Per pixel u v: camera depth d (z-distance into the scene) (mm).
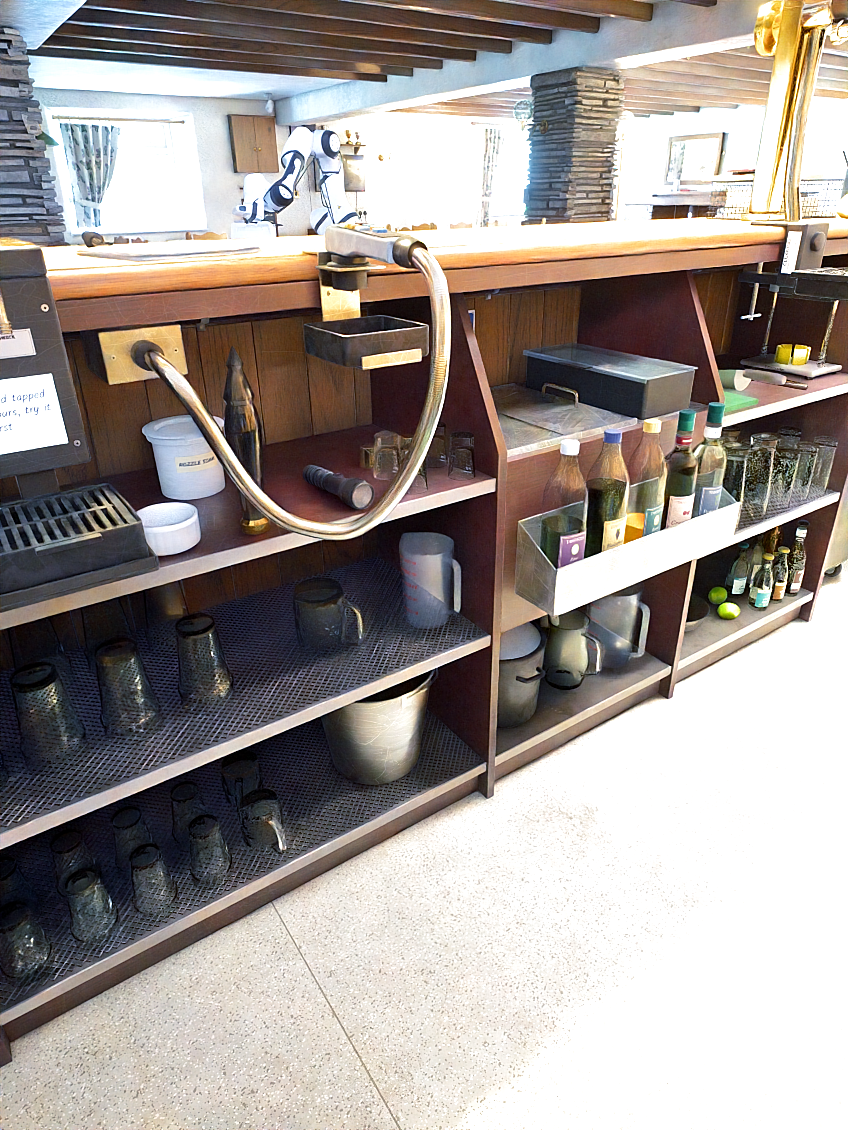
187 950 1264
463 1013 1161
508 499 1269
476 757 1544
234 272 908
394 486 885
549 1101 1047
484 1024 1145
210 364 1311
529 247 1154
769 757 1674
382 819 1404
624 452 1402
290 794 1450
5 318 667
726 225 1564
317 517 1102
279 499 1170
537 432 1375
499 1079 1074
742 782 1605
